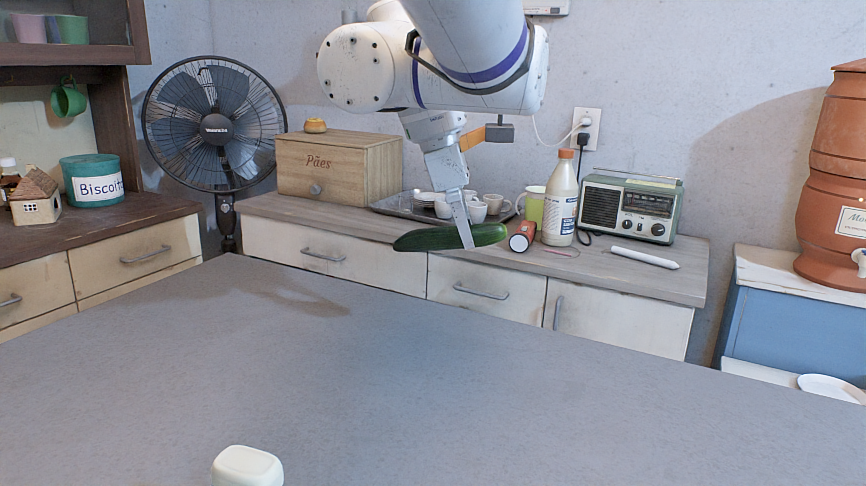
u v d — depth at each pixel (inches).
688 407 35.77
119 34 61.69
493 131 31.09
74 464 29.14
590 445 31.95
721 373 39.80
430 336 43.50
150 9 73.17
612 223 57.04
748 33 52.38
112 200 62.46
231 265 56.02
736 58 53.38
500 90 22.71
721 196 57.33
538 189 59.85
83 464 29.16
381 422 33.28
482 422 33.60
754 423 34.42
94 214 59.05
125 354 39.50
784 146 53.59
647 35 56.30
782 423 34.51
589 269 48.73
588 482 29.17
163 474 28.68
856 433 33.82
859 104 42.11
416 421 33.48
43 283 50.49
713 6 53.05
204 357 39.48
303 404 34.69
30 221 54.91
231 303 47.82
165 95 67.87
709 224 58.60
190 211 63.51
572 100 61.47
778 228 55.77
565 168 52.07
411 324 45.29
